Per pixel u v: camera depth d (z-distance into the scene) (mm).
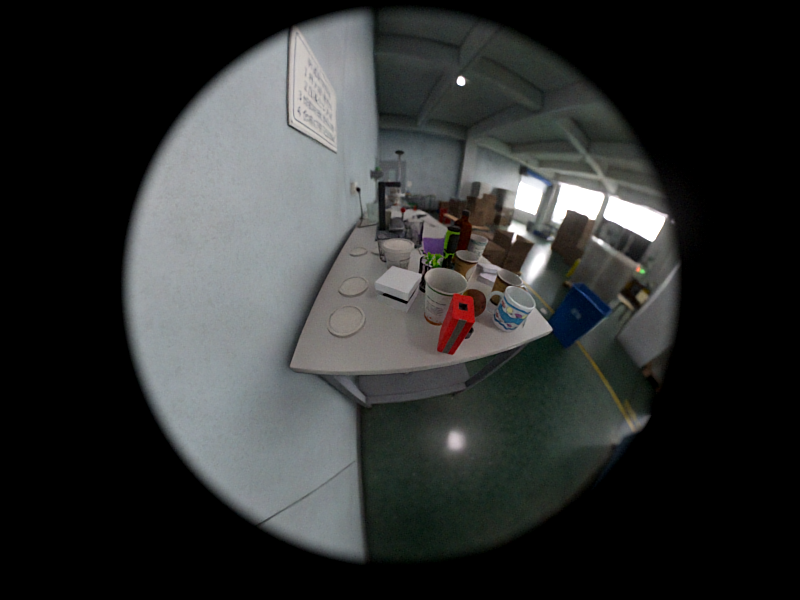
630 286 1442
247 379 125
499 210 6343
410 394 657
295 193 269
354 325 303
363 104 841
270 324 205
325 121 301
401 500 308
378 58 855
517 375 885
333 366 232
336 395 451
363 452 528
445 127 4161
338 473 251
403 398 639
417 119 3871
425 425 678
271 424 133
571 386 665
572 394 607
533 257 3033
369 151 1744
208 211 77
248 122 78
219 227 98
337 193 586
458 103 2529
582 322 812
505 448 480
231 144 72
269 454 96
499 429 592
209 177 63
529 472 301
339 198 623
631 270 654
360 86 592
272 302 217
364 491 338
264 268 197
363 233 834
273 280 222
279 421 154
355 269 500
